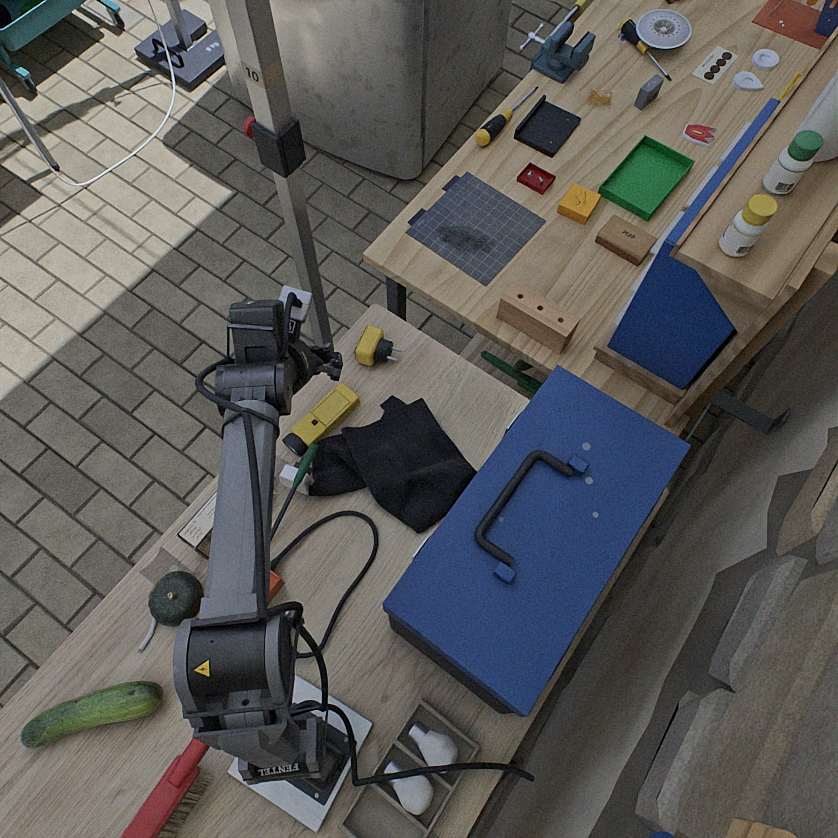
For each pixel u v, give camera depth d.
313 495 1.034
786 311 0.855
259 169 2.355
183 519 1.036
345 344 1.163
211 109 2.457
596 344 1.141
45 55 2.538
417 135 2.143
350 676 0.950
